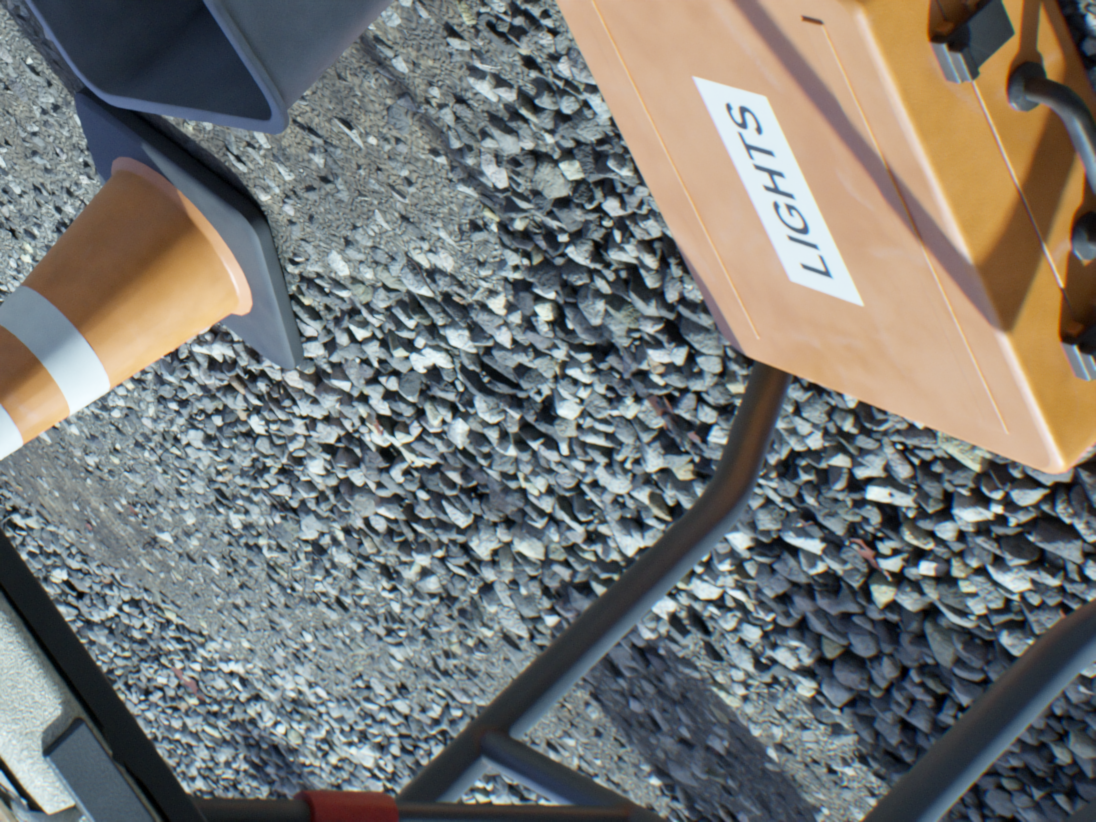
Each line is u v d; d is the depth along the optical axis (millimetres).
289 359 3024
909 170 1638
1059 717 2280
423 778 1829
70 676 1253
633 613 1874
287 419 3266
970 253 1655
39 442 4201
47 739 1185
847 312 1801
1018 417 1726
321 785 4241
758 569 2522
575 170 2275
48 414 2923
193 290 2941
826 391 2197
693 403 2393
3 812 1238
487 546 3008
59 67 3064
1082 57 1684
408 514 3144
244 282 2959
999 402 1732
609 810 1708
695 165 1827
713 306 1937
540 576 2977
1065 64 1660
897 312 1754
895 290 1738
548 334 2534
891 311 1759
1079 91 1670
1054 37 1651
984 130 1639
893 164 1647
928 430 2124
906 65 1599
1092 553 2073
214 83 1590
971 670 2321
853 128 1651
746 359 2283
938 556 2255
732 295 1901
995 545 2153
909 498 2216
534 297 2506
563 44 2158
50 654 1191
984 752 1620
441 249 2587
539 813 1682
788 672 2627
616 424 2533
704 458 2457
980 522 2163
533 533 2871
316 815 1606
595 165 2249
